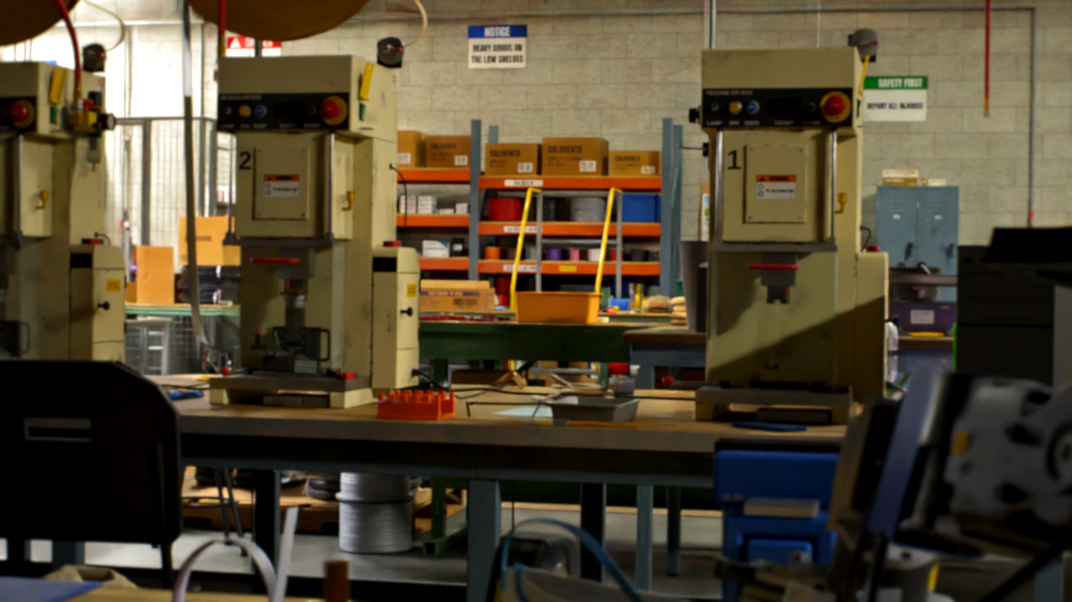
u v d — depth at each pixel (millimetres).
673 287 13856
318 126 3705
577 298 6529
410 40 14436
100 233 4148
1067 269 1130
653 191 13901
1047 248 1149
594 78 14095
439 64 14382
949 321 5587
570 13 14090
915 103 13532
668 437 3241
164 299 9606
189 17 4012
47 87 3886
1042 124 13324
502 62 14261
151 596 1485
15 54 13931
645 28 13999
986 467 738
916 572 912
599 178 13432
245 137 3747
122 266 4132
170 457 2781
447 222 13703
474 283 9190
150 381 2772
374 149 3844
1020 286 3124
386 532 6578
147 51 14959
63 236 4006
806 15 13715
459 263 13685
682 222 13947
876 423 884
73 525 2818
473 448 3364
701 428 3318
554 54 14167
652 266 13346
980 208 13432
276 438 3453
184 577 1219
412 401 3425
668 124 13310
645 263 13358
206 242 9405
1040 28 13321
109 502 2805
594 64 14094
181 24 14887
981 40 13419
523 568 1098
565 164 13530
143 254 9614
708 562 6495
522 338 6436
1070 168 13281
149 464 2787
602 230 13430
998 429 737
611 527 7393
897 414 878
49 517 2821
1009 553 804
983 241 13429
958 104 13462
